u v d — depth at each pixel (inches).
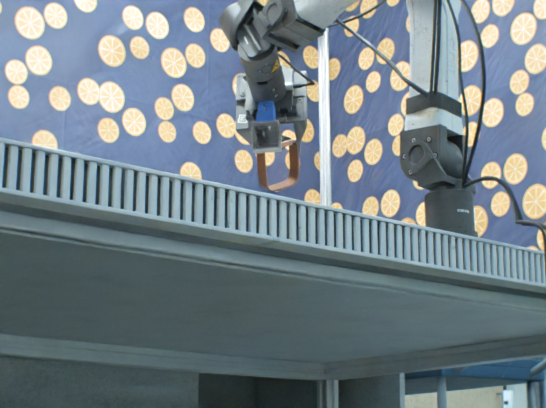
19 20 80.38
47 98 80.79
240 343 77.32
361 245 42.35
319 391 92.13
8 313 63.13
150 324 67.33
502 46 83.81
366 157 94.67
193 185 37.50
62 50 82.48
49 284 52.97
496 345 77.50
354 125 96.60
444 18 52.41
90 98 83.39
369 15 97.24
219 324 67.23
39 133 79.76
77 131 82.03
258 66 60.59
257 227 39.00
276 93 62.97
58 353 75.29
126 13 87.26
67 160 34.13
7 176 32.66
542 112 79.61
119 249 37.68
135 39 87.37
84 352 77.06
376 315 63.61
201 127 90.19
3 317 64.87
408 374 106.86
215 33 93.22
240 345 78.57
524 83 81.44
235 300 57.74
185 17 91.33
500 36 84.12
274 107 62.92
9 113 78.36
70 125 81.71
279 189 66.54
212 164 90.20
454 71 52.42
